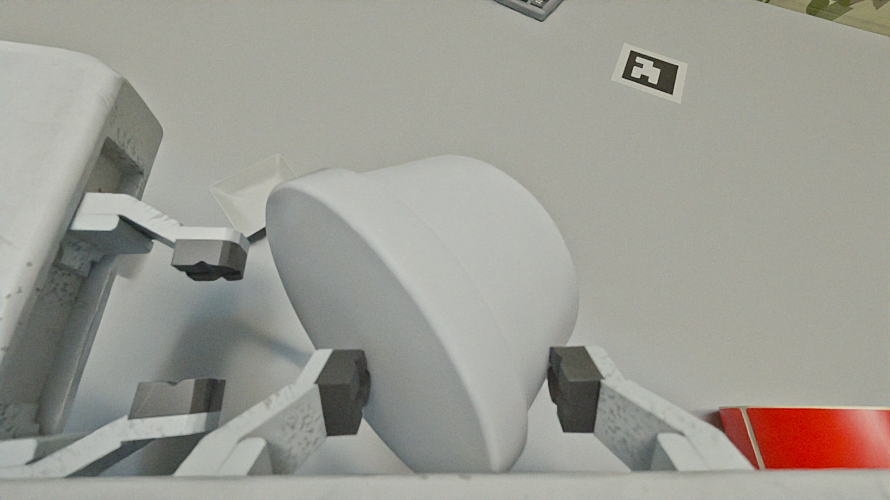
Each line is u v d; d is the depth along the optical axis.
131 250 0.123
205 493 0.052
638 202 0.331
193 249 0.113
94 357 0.235
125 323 0.247
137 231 0.120
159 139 0.150
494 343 0.075
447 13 0.457
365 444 0.223
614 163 0.353
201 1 0.431
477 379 0.070
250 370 0.238
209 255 0.113
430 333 0.070
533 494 0.050
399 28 0.434
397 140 0.346
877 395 0.261
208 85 0.363
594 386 0.086
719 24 0.493
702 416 0.245
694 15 0.499
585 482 0.052
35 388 0.103
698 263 0.304
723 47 0.466
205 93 0.358
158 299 0.256
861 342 0.280
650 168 0.353
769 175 0.361
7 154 0.104
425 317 0.069
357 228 0.074
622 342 0.266
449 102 0.378
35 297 0.095
